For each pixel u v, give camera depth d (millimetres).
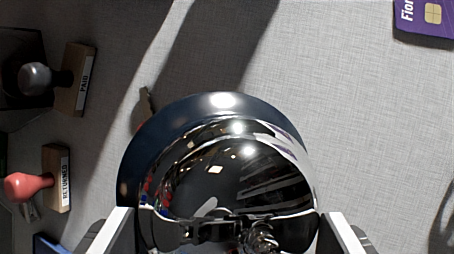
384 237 220
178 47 262
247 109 150
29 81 238
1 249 375
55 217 325
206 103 146
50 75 254
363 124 221
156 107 272
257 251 108
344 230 116
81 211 310
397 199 216
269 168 120
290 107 237
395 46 209
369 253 108
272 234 117
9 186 258
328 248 119
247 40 243
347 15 219
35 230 340
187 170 118
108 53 285
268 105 157
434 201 206
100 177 298
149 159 139
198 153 121
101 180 297
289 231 121
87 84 291
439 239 206
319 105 230
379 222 221
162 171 126
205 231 113
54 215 325
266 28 238
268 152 122
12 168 346
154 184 126
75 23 297
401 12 205
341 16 220
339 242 108
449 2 192
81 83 284
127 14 276
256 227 115
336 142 228
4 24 338
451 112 199
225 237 114
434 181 206
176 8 260
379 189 220
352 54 220
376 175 220
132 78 278
